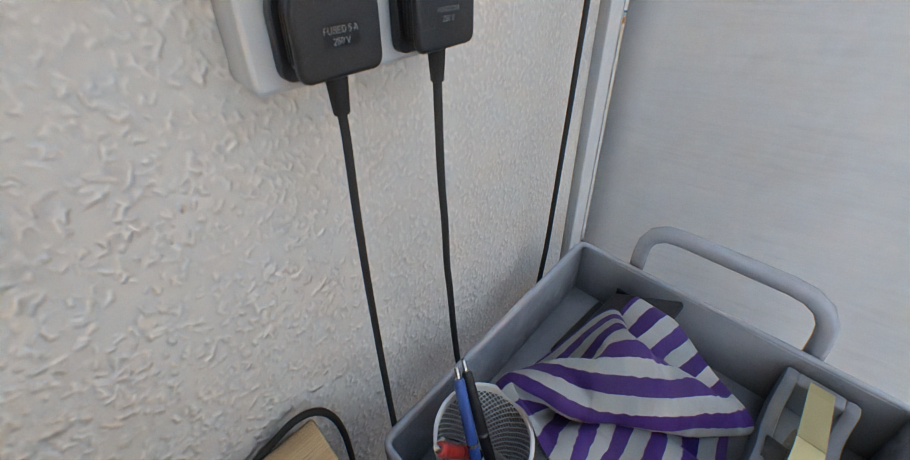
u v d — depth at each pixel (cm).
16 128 15.0
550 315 52.2
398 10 21.0
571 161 54.3
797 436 31.6
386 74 26.7
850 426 34.7
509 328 43.5
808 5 39.8
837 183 44.0
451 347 46.8
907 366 47.0
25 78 14.8
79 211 17.2
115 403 21.0
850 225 44.9
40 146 15.7
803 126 43.8
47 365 18.2
